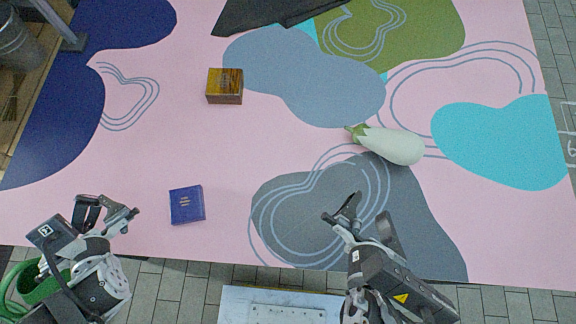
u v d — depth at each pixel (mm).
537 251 625
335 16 847
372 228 639
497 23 844
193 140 707
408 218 647
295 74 776
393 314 328
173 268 1285
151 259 1297
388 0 871
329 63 790
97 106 737
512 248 627
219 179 674
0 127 1225
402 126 726
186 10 850
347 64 789
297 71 780
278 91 758
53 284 1108
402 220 645
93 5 853
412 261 616
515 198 665
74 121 722
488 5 868
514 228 642
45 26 1414
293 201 658
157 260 1296
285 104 744
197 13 846
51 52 1365
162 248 620
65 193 659
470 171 687
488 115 739
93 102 741
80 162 685
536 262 618
